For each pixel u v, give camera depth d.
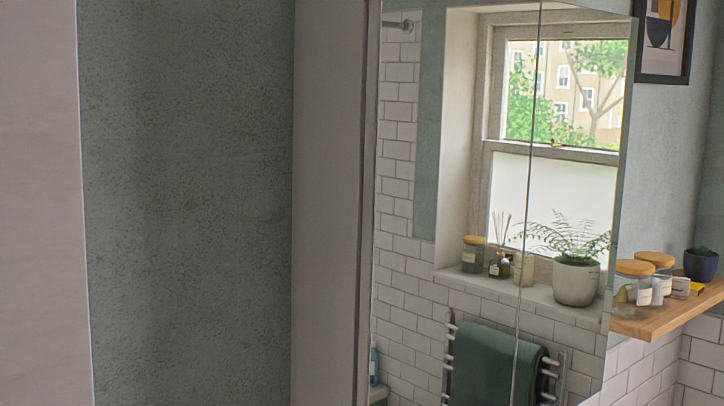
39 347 0.443
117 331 0.720
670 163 1.669
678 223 1.766
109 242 0.699
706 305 1.533
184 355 0.783
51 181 0.432
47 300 0.442
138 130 0.702
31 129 0.419
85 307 0.460
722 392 1.843
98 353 0.709
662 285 1.448
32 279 0.434
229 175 0.788
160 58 0.707
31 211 0.427
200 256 0.778
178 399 0.786
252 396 0.862
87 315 0.462
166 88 0.717
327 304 0.827
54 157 0.431
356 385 0.813
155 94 0.709
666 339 1.825
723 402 1.844
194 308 0.783
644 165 1.564
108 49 0.667
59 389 0.457
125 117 0.690
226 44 0.759
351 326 0.798
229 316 0.819
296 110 0.832
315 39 0.792
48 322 0.445
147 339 0.747
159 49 0.704
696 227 1.859
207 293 0.792
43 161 0.427
